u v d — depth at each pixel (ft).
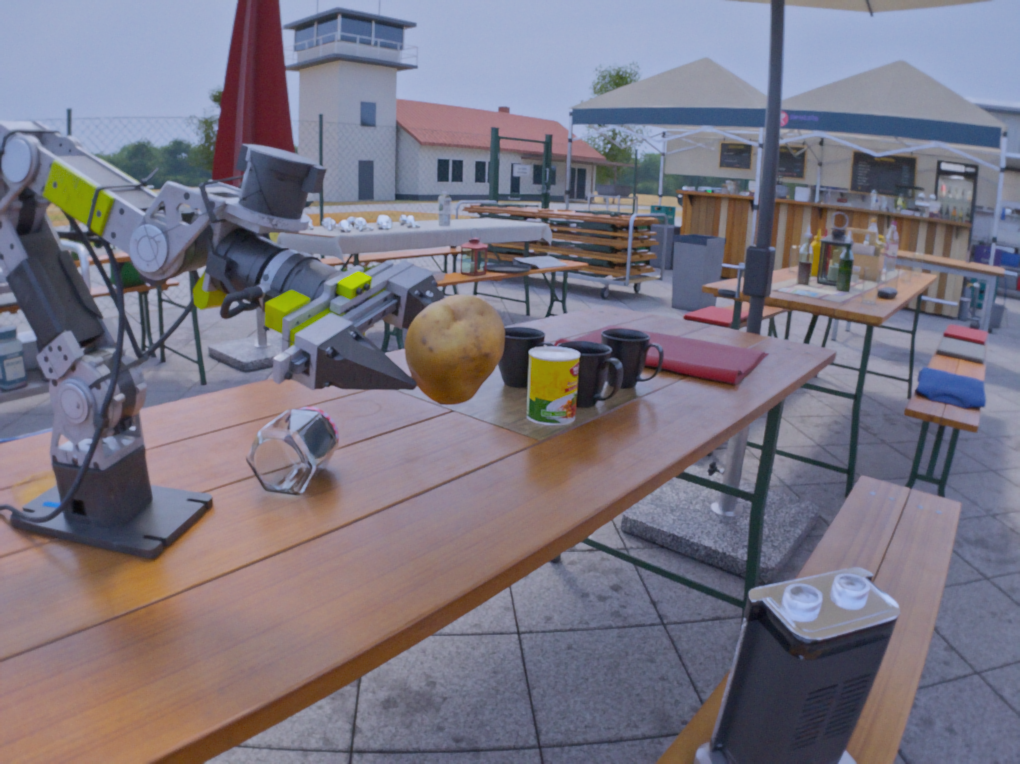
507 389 3.773
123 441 2.120
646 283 25.553
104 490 1.982
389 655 1.703
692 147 36.104
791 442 9.888
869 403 11.899
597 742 4.298
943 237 21.509
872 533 4.105
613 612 5.790
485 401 3.559
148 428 2.980
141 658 1.490
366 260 17.228
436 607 1.826
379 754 4.099
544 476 2.692
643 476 2.715
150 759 1.185
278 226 1.697
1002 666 4.698
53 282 1.902
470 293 21.724
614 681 4.901
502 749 4.229
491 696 4.721
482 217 24.627
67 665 1.411
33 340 5.889
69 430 1.940
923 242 22.066
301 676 1.508
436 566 2.028
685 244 19.858
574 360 3.197
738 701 2.170
